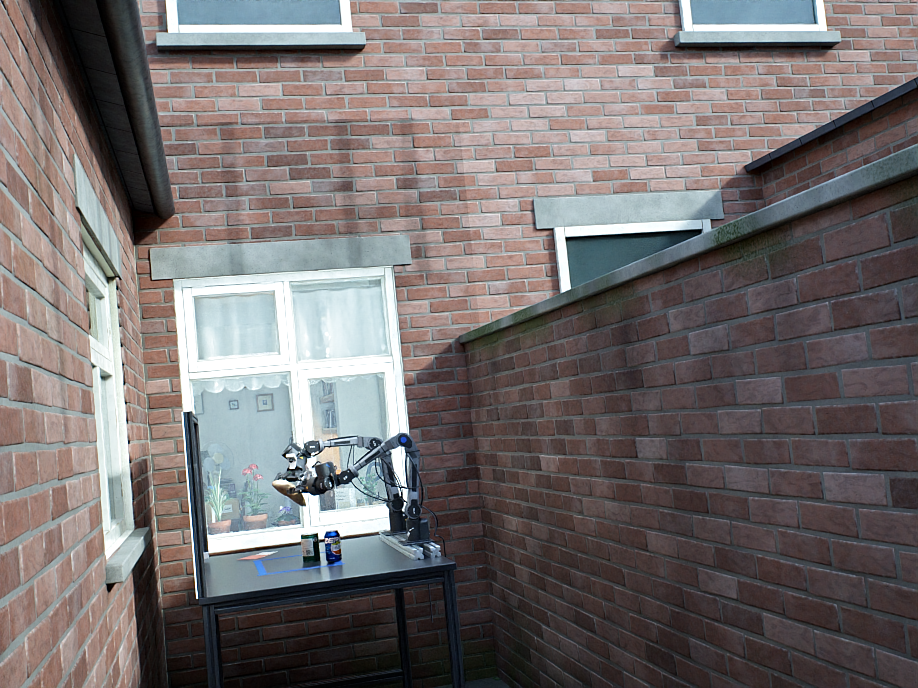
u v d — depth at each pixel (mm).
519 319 4254
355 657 5030
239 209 5103
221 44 5090
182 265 5001
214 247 5047
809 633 2356
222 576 3852
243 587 3521
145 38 5073
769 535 2495
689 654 2985
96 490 2653
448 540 5202
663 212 5661
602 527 3590
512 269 5425
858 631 2172
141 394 4652
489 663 5190
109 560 2830
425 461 5210
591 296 3513
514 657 4850
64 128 2612
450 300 5326
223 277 5104
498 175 5459
